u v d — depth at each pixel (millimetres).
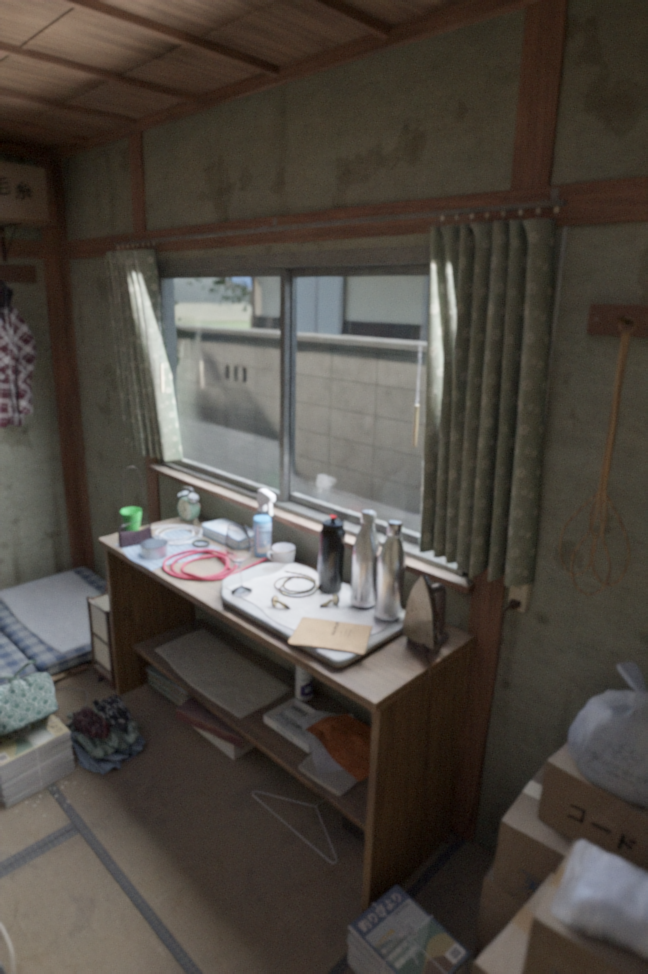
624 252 1350
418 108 1640
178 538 2455
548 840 1393
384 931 1537
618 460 1442
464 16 1472
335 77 1812
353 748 2055
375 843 1641
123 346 2780
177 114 2324
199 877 1825
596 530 1509
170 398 2722
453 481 1686
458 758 1941
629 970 949
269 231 2109
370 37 1668
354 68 1759
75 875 1816
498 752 1841
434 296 1583
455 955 1480
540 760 1741
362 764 1985
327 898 1770
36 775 2107
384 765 1585
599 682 1574
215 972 1558
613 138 1321
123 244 2692
